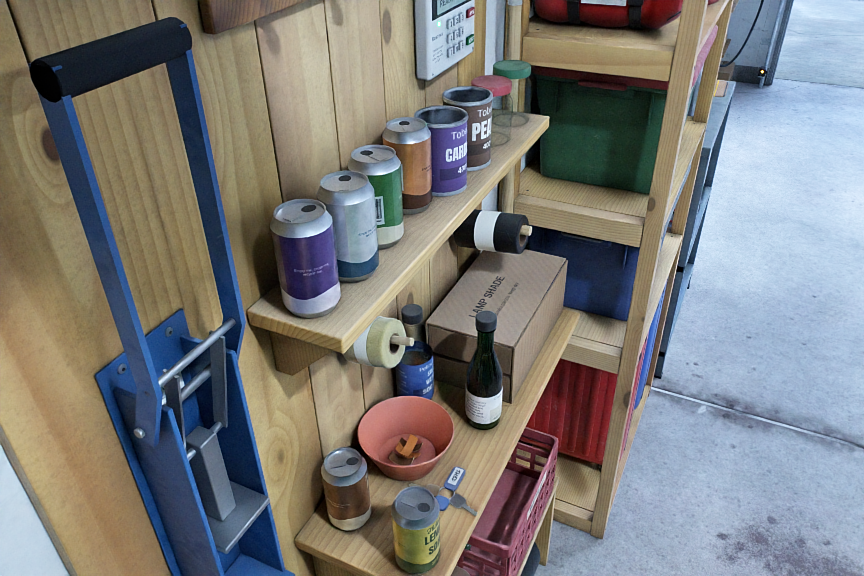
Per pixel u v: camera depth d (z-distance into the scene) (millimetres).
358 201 767
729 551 1980
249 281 784
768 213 3625
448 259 1336
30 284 534
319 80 817
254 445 741
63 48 514
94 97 548
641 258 1493
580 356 1706
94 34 535
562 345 1382
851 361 2647
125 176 593
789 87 5250
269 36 719
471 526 1037
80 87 438
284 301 768
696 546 1995
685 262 2299
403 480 1104
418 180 935
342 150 898
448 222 948
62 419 592
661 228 1437
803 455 2268
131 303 524
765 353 2695
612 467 1851
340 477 964
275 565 865
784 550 1979
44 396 570
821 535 2018
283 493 966
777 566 1938
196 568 758
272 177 778
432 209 980
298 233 706
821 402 2468
